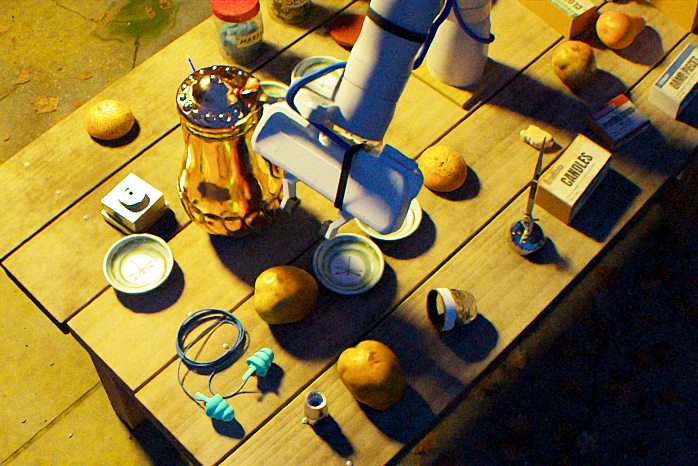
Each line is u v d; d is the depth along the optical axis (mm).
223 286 1400
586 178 1330
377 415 1286
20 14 2836
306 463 1276
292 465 1278
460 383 1285
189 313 1389
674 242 2151
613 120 1392
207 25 1616
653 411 2029
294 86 1086
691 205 2014
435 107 1475
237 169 1275
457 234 1376
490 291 1332
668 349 2075
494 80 1479
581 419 2061
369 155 1097
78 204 1498
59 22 2793
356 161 1107
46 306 1432
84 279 1441
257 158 1276
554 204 1343
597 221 1350
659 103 1407
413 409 1281
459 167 1387
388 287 1359
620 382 2060
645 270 2178
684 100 1375
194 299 1399
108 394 2160
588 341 2131
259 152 1179
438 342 1314
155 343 1380
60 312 1424
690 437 1996
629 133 1380
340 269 1372
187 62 1586
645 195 1355
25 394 2302
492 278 1339
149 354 1375
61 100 2657
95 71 2683
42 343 2349
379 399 1250
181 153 1508
